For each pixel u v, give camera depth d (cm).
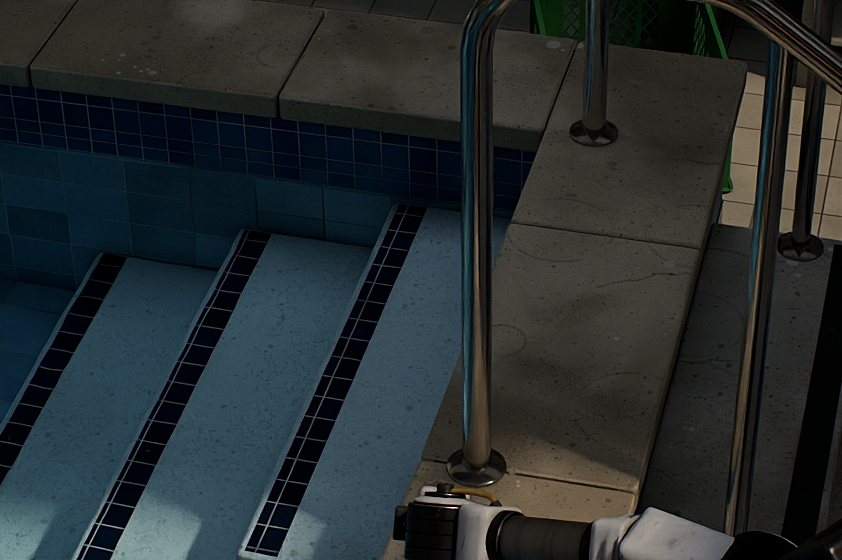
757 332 267.4
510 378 309.0
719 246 361.0
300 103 367.5
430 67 374.0
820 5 331.2
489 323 278.4
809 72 339.3
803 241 357.9
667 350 313.3
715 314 346.9
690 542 182.2
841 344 340.1
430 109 363.7
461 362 312.0
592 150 353.7
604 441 298.2
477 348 279.7
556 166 350.2
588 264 329.6
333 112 366.9
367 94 367.6
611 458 295.4
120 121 381.9
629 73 371.9
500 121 360.6
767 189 254.6
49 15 390.6
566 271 328.3
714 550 181.3
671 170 348.9
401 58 376.5
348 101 366.0
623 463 294.6
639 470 293.7
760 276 262.2
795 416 327.1
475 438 288.9
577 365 311.0
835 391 331.2
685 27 532.0
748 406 274.6
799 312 346.9
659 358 311.9
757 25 241.8
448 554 195.8
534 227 337.2
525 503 288.9
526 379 308.8
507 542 191.7
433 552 195.8
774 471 317.6
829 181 493.4
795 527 308.0
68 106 382.8
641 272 327.9
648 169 349.2
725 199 488.3
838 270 355.2
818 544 145.6
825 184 492.4
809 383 333.1
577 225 337.6
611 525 184.8
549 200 342.9
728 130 358.1
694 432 324.8
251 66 375.3
